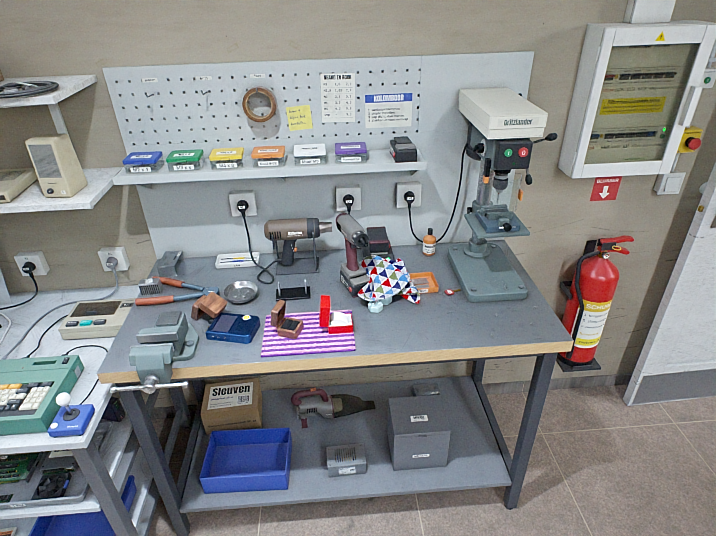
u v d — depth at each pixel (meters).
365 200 1.689
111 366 1.285
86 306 1.650
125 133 1.507
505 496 1.794
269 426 1.949
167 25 1.377
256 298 1.532
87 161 1.568
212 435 1.828
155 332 1.237
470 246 1.654
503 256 1.655
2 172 1.469
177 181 1.444
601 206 1.798
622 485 1.876
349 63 1.446
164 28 1.381
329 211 1.701
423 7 1.401
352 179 1.644
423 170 1.645
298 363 1.298
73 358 1.405
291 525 1.774
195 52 1.420
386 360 1.316
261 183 1.627
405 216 1.734
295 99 1.490
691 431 2.081
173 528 1.775
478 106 1.331
